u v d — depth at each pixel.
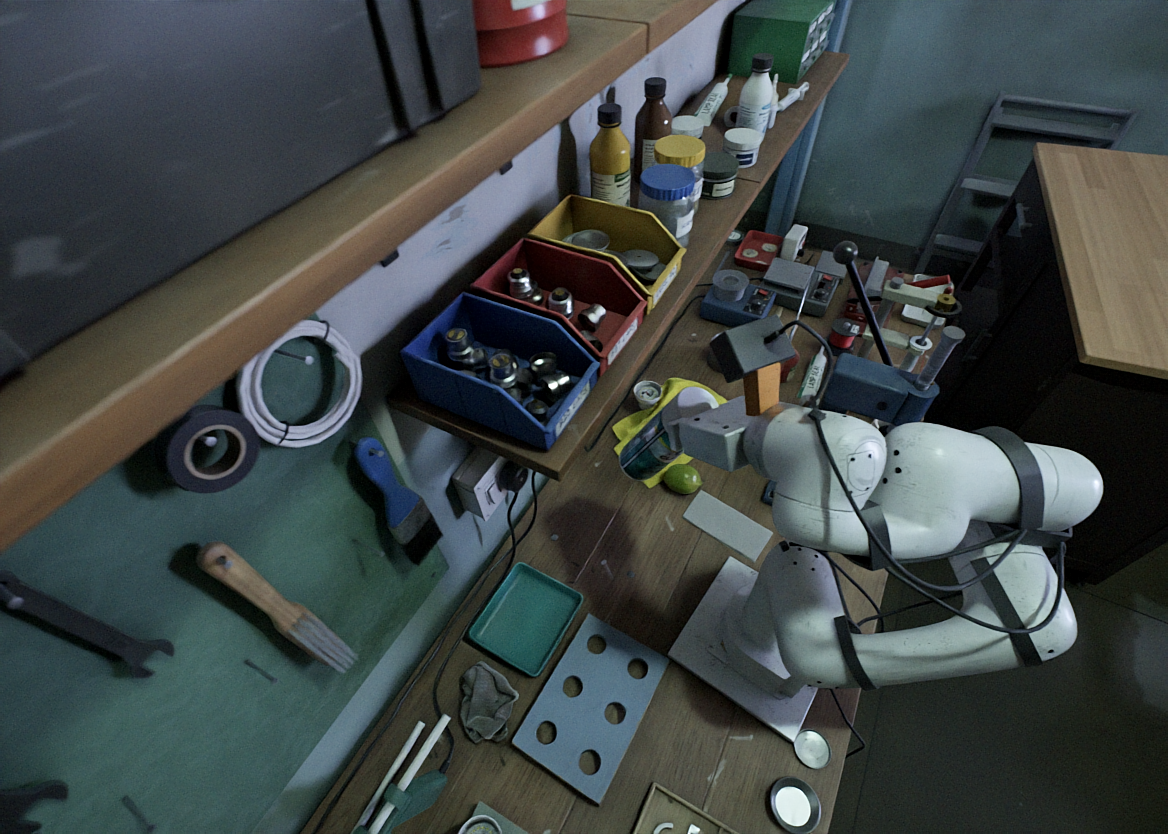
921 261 2.607
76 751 0.427
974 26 2.080
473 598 0.953
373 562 0.681
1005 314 1.654
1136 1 1.850
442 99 0.278
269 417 0.447
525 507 1.082
